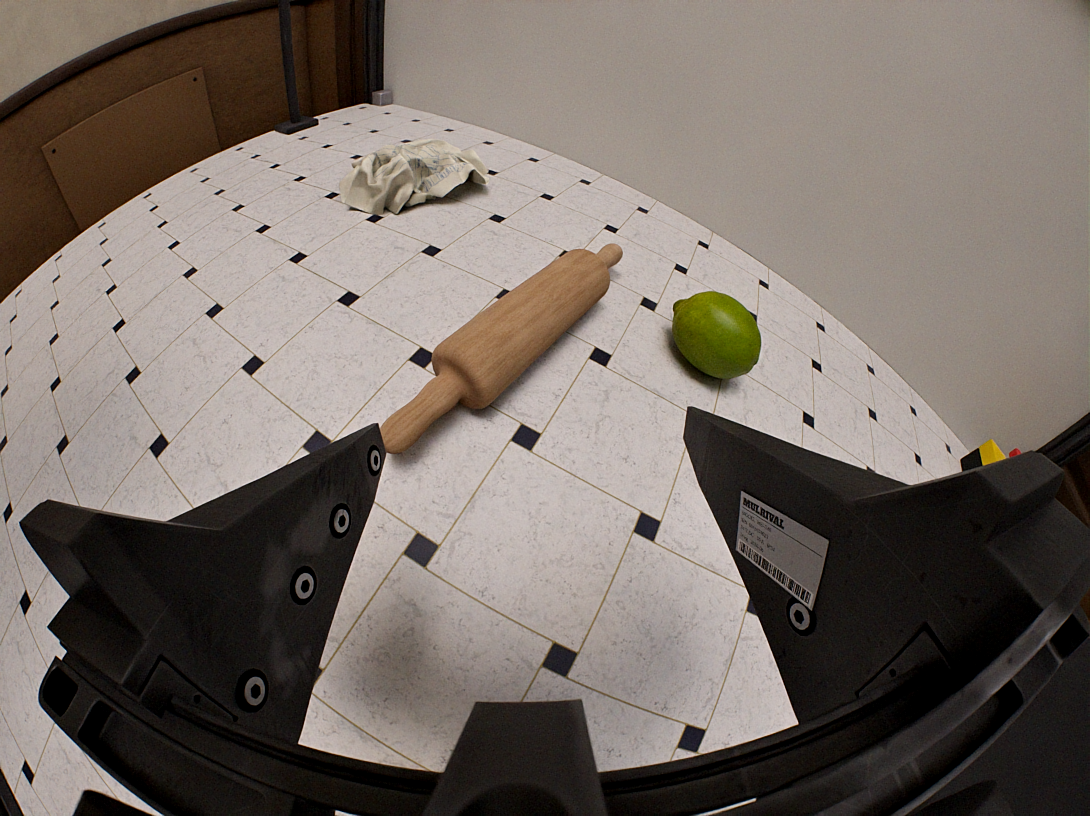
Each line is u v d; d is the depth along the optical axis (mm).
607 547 180
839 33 169
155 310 203
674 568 179
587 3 278
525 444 204
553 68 364
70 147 305
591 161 436
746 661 155
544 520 183
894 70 159
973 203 179
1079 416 155
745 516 71
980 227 186
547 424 214
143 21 256
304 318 224
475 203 337
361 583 149
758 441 70
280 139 406
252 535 50
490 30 357
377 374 211
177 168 633
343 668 126
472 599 156
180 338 195
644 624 161
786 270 376
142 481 141
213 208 287
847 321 359
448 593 155
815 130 254
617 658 150
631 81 330
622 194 411
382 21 401
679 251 355
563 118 411
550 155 449
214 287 226
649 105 341
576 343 252
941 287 253
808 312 355
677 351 268
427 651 139
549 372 234
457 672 137
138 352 181
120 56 274
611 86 347
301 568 61
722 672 151
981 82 102
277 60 660
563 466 201
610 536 184
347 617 139
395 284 255
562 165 433
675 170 382
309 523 66
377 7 375
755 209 355
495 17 338
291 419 184
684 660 153
